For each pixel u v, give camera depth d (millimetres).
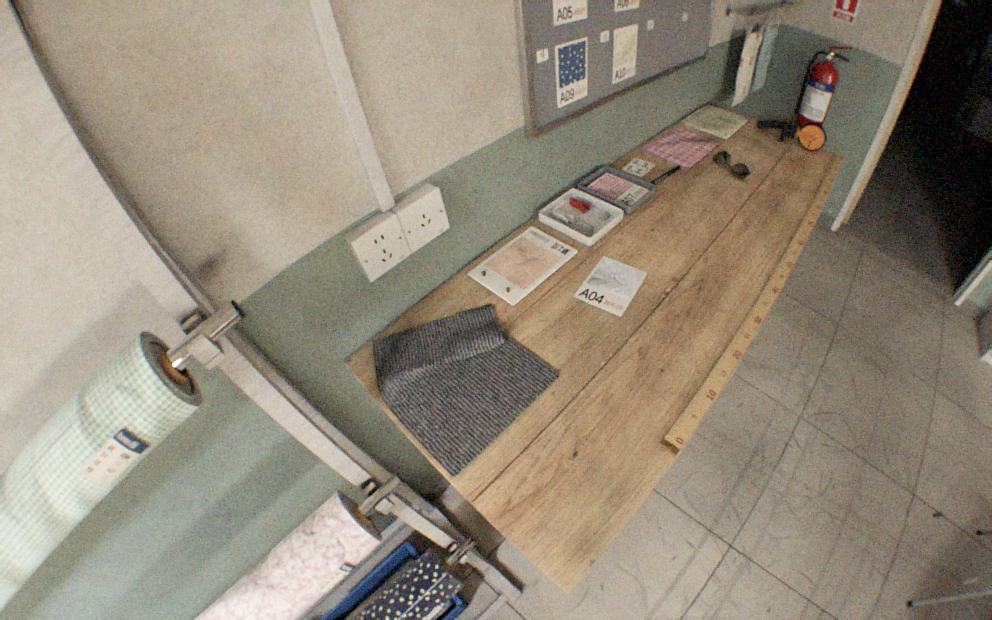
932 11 1018
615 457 558
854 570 996
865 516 1101
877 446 1252
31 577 296
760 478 1257
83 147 207
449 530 1215
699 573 1090
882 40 1224
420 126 568
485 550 1196
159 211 344
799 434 1336
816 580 1006
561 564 472
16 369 252
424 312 755
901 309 1650
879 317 1632
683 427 574
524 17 561
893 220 2102
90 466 233
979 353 1423
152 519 487
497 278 784
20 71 136
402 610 769
